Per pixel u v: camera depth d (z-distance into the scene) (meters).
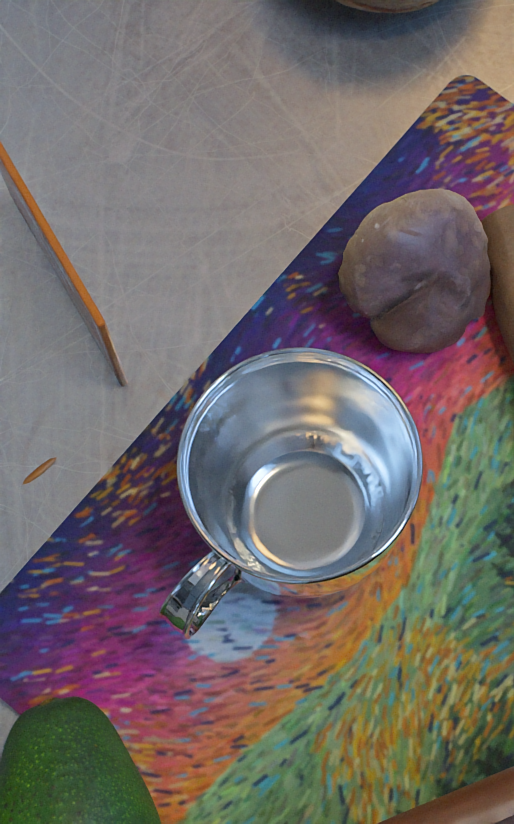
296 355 0.569
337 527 0.615
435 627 0.611
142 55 0.669
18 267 0.648
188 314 0.644
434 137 0.657
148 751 0.600
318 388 0.594
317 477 0.620
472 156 0.655
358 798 0.597
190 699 0.605
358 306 0.609
